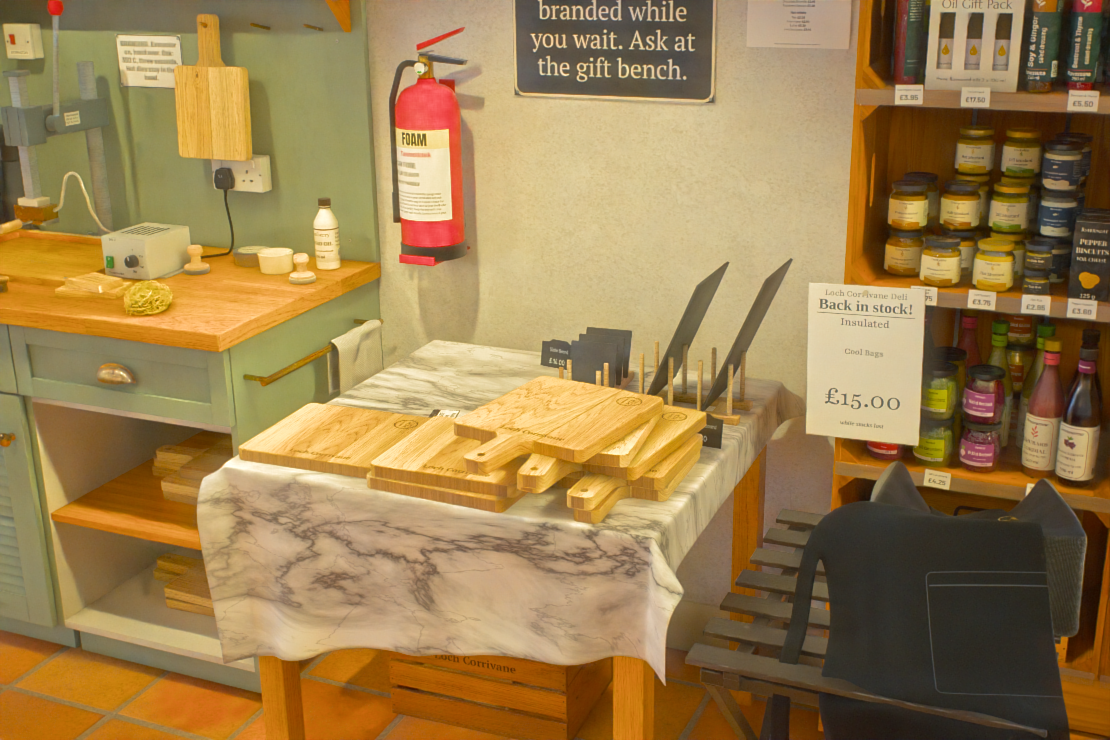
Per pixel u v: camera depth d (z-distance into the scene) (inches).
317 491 93.20
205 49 125.86
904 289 95.05
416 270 127.62
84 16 132.89
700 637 127.08
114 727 117.50
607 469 88.44
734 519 114.07
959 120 102.44
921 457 99.48
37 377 118.00
